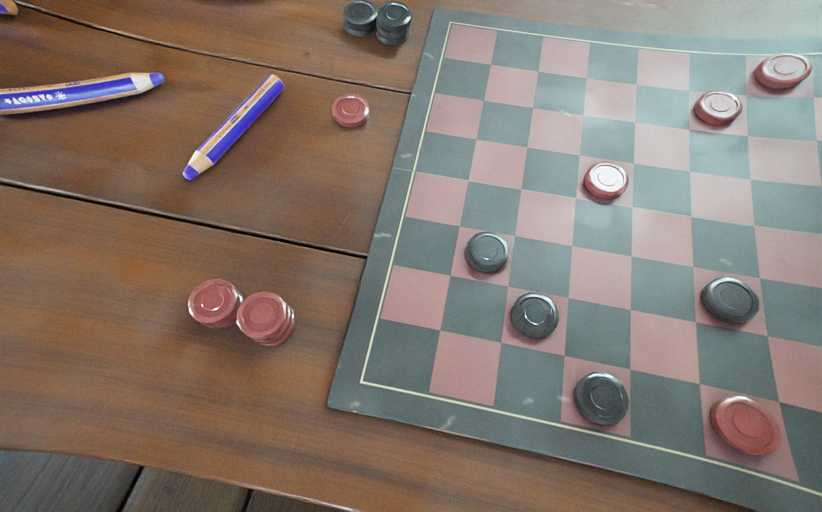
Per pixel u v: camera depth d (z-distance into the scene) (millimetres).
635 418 290
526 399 294
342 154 376
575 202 353
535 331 304
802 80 397
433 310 317
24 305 322
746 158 370
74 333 314
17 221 348
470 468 282
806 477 281
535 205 352
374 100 400
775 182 361
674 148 374
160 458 284
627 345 309
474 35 425
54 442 288
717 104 384
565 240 340
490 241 333
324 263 336
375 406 291
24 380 303
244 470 281
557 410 291
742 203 354
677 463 280
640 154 372
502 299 321
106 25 427
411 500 275
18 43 413
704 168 367
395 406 291
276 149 377
